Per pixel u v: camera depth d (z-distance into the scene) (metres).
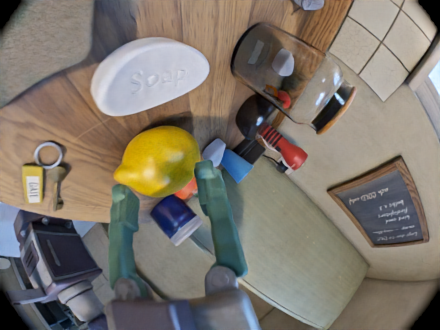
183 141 0.144
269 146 0.671
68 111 0.069
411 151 0.167
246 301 0.050
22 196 0.050
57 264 0.139
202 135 0.282
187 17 0.086
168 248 1.398
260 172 0.706
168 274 1.279
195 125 0.236
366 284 0.518
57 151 0.076
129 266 0.080
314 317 0.403
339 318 0.447
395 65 0.112
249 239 0.587
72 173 0.102
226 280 0.066
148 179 0.122
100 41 0.055
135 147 0.122
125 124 0.127
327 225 0.619
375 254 0.426
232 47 0.154
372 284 0.463
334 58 0.231
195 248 1.426
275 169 0.718
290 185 0.691
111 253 0.080
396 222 0.264
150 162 0.120
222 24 0.114
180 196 0.286
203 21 0.098
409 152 0.174
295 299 0.467
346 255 0.549
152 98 0.103
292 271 0.530
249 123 0.300
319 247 0.575
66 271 0.153
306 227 0.615
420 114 0.109
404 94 0.130
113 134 0.122
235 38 0.143
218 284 0.065
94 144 0.109
